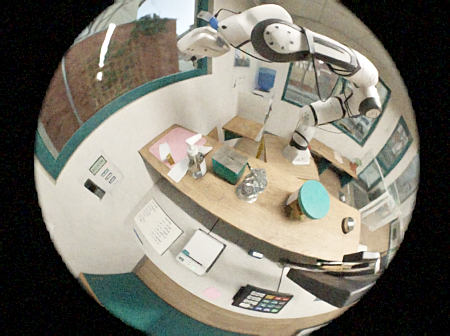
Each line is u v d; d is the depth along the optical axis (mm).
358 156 1178
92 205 245
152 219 509
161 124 556
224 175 379
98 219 273
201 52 210
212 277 347
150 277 586
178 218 553
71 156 131
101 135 259
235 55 734
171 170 413
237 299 239
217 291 283
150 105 436
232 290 294
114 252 348
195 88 641
